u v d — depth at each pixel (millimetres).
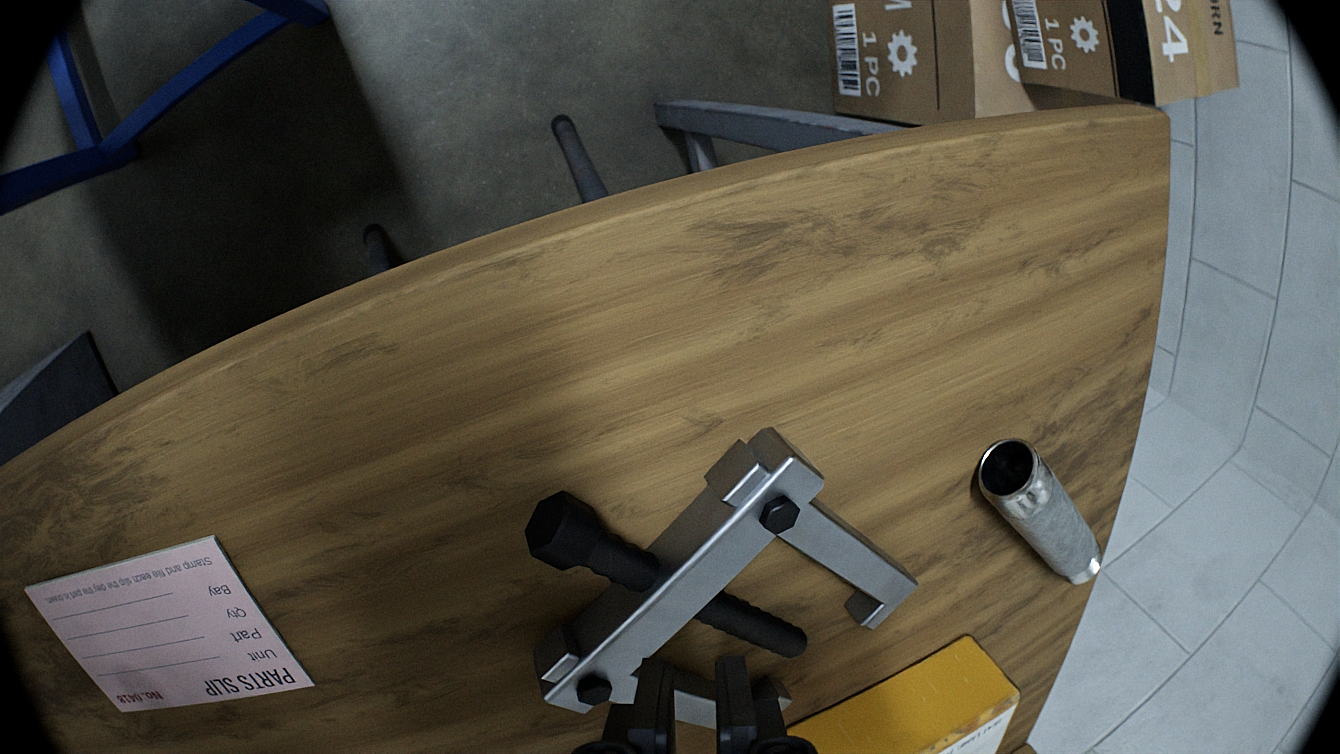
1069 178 230
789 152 217
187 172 686
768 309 211
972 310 242
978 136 209
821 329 222
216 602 187
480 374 189
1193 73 485
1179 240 860
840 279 215
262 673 206
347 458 186
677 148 928
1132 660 608
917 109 777
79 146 497
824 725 326
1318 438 637
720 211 191
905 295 227
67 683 175
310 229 798
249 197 742
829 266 212
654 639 229
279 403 171
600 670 227
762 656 294
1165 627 625
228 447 169
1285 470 723
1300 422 675
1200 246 816
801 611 288
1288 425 704
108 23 517
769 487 213
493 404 195
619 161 910
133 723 197
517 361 192
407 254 867
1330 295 560
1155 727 518
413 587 214
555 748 281
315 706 225
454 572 217
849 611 289
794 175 194
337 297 182
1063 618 417
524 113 834
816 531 235
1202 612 615
